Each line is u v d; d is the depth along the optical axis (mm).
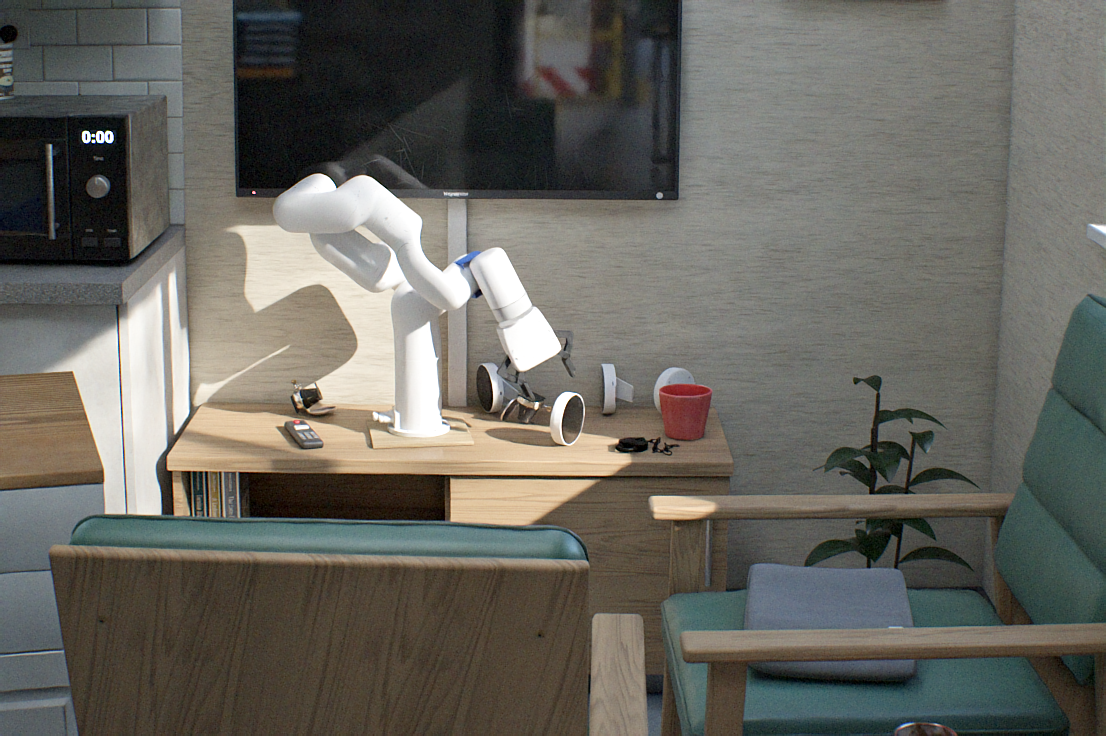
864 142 3931
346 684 1869
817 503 3129
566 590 1809
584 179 3879
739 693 2543
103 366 3425
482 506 3668
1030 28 3750
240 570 1814
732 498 3156
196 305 3998
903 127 3925
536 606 1819
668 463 3638
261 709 1887
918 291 3994
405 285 3726
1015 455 3855
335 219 3640
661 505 3118
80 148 3453
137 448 3487
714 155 3937
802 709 2638
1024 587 2885
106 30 3878
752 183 3948
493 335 4011
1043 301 3651
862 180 3947
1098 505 2676
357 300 3996
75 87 3901
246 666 1864
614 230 3967
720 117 3921
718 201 3956
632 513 3671
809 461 4067
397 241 3678
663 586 3700
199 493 3761
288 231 3705
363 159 3870
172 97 3906
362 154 3868
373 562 1807
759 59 3897
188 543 1847
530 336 3675
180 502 3687
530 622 1827
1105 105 3236
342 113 3852
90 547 1823
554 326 4008
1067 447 2864
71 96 3787
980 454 4065
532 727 1883
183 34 3886
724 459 3655
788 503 3129
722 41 3890
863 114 3920
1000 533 3083
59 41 3883
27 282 3355
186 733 1905
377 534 1856
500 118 3854
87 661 1870
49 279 3383
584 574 1801
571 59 3831
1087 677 2617
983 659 2800
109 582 1827
